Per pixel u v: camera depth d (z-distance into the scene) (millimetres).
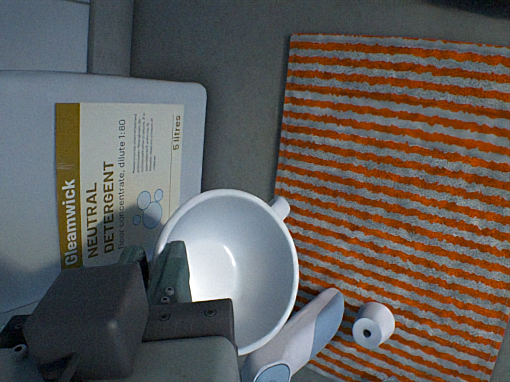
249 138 411
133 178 360
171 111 381
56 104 280
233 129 421
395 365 346
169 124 382
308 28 351
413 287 327
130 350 114
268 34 377
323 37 340
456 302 306
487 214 282
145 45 484
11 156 264
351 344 371
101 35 459
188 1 431
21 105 262
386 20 309
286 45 368
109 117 323
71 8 434
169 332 133
